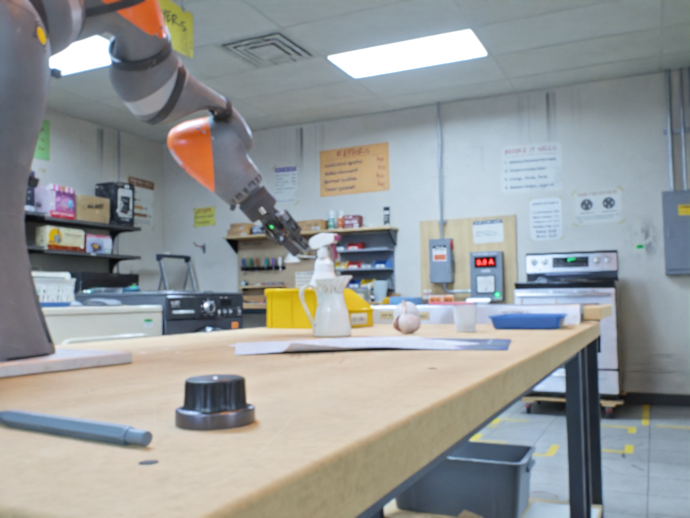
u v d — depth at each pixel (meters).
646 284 5.593
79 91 5.923
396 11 4.371
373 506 0.480
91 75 5.512
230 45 4.892
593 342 2.316
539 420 4.911
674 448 3.947
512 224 6.084
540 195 6.006
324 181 6.966
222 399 0.371
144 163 7.641
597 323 1.739
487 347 0.927
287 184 7.164
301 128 7.124
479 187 6.253
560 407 5.471
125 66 1.156
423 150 6.512
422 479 2.220
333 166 6.928
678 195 5.424
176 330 3.344
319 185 6.995
